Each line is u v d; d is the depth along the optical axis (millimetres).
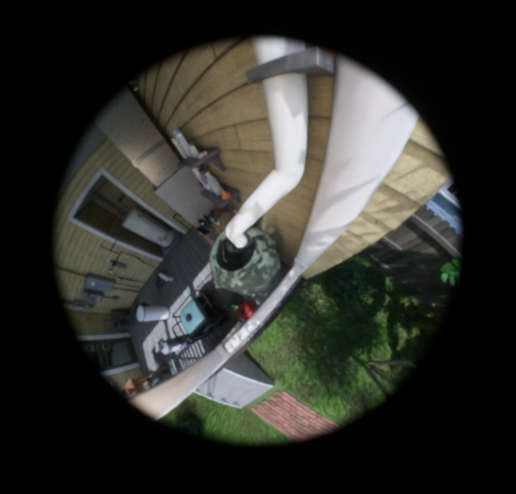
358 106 59
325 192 213
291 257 1224
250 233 672
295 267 787
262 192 257
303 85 69
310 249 481
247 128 304
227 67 119
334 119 96
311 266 992
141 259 1980
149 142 578
